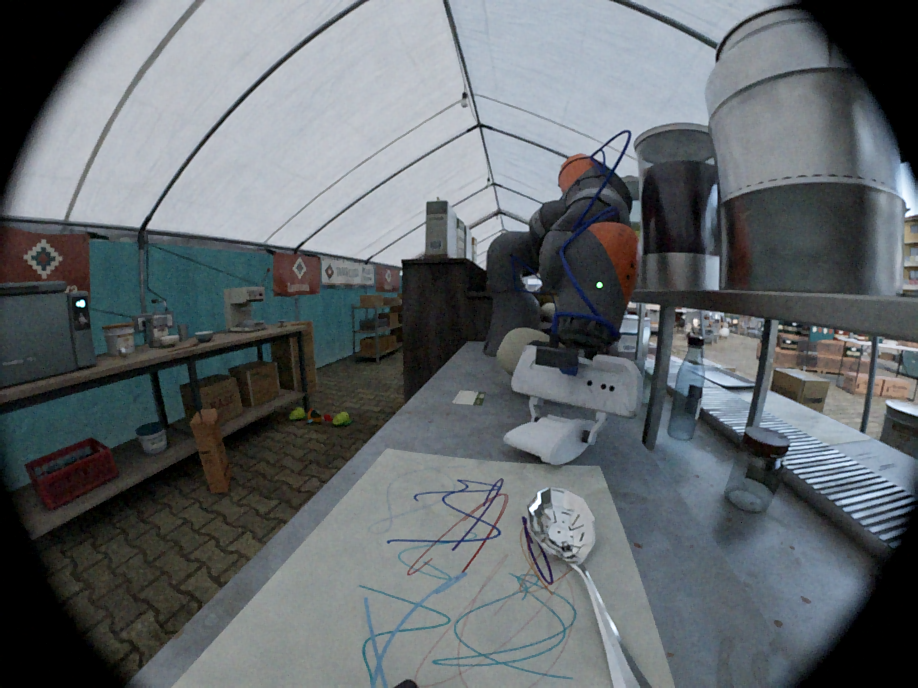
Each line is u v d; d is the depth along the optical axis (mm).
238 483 1470
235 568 894
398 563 220
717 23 700
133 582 647
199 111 1136
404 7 1195
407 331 1547
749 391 836
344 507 288
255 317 2972
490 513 291
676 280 581
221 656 108
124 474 1021
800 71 158
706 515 331
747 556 240
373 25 1239
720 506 341
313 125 1779
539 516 265
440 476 360
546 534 249
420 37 1468
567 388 421
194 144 1313
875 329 110
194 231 2017
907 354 2779
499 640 150
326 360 4435
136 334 1608
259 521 1203
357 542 240
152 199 1423
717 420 591
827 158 169
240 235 2527
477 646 146
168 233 1758
